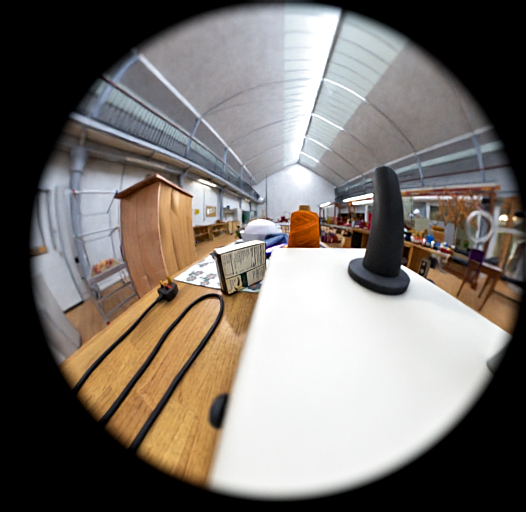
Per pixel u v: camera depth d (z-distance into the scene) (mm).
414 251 632
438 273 869
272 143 7471
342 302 74
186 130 2147
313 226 252
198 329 117
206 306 171
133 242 376
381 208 79
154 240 479
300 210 264
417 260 656
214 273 298
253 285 251
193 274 280
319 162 11434
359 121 2727
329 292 89
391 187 63
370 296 74
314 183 15473
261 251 255
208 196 5233
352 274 106
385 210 75
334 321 58
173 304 150
